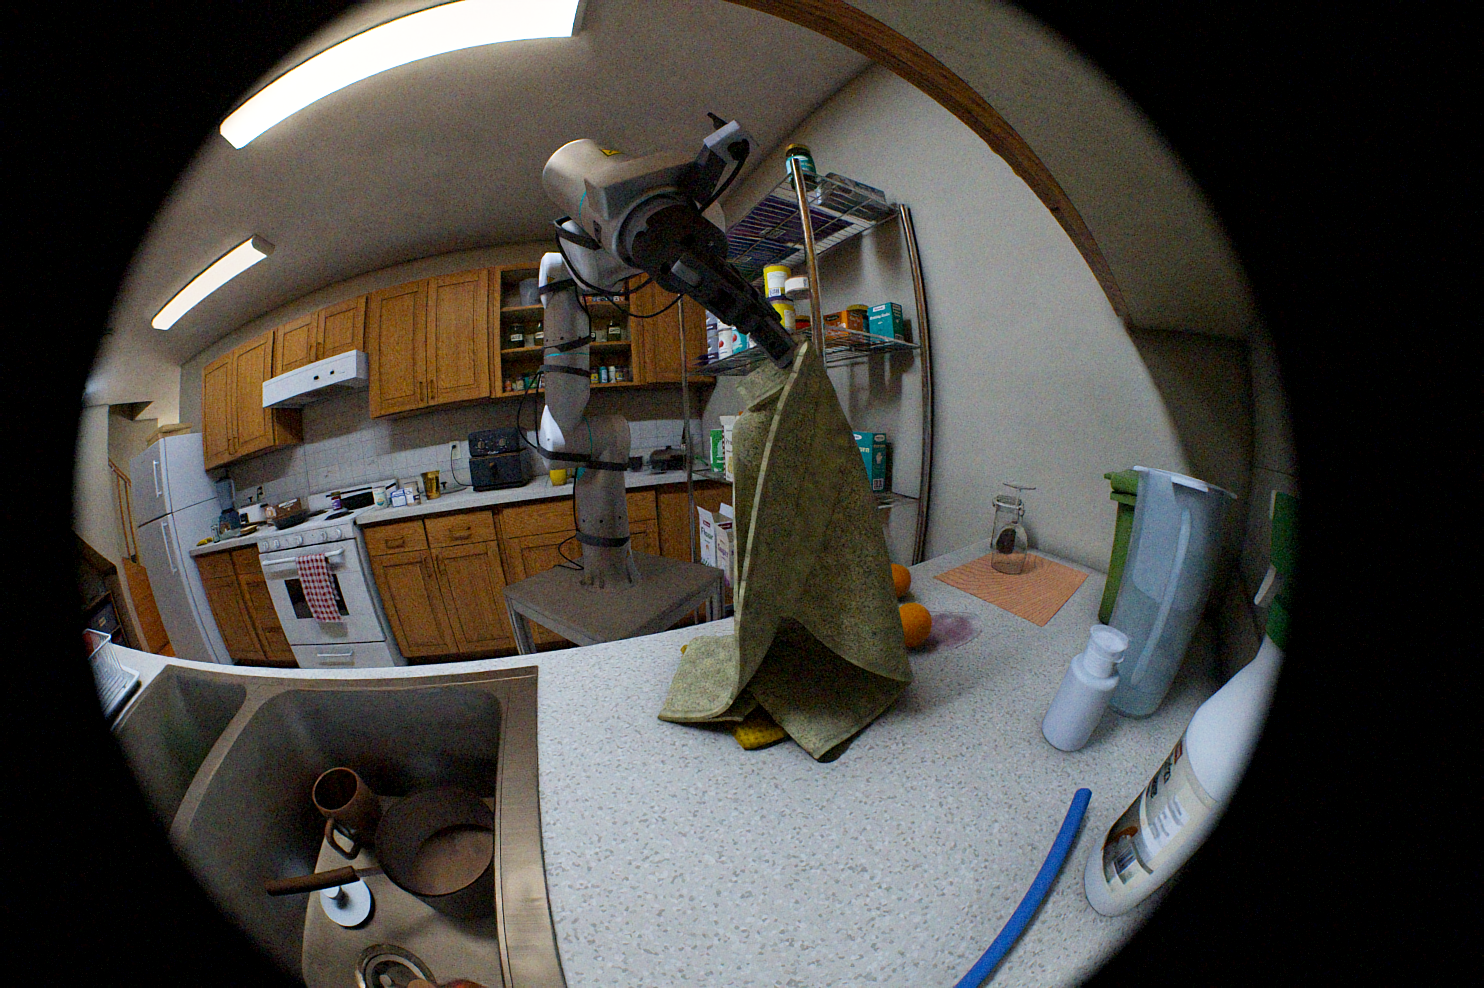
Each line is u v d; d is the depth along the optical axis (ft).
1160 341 0.696
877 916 0.351
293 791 0.625
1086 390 1.353
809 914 0.397
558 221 1.203
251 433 3.862
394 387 5.001
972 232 1.758
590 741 0.914
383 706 0.994
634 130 3.100
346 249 3.678
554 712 1.026
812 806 0.663
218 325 2.783
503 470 5.571
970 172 1.470
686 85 2.263
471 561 5.289
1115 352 1.059
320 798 0.680
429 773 1.084
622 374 6.529
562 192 0.916
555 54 1.473
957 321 2.222
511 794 0.694
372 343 4.629
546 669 1.247
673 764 0.835
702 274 0.728
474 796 0.957
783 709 0.904
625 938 0.370
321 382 4.121
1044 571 1.569
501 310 5.462
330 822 0.594
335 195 2.216
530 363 6.610
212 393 3.068
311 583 3.936
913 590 1.646
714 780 0.777
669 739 0.926
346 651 4.497
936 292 2.317
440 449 6.397
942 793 0.596
